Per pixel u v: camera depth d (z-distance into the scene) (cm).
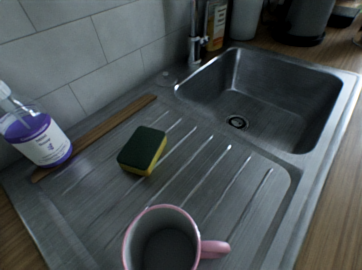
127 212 30.8
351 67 56.1
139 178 34.5
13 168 36.6
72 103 40.9
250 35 70.2
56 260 26.1
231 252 26.5
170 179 34.1
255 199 31.2
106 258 26.6
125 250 18.9
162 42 52.8
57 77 36.1
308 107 63.1
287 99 66.5
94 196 32.8
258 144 38.2
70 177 35.5
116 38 41.6
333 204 30.0
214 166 35.7
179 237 27.3
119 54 44.1
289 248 26.0
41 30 30.9
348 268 24.5
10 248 27.6
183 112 46.2
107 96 47.1
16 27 28.4
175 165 36.4
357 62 57.8
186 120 44.4
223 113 69.4
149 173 34.3
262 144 38.1
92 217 30.5
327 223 28.2
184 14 54.2
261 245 26.9
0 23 26.9
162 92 51.1
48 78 35.0
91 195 32.7
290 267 24.5
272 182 33.3
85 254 26.8
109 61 43.0
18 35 29.0
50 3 30.1
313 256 25.5
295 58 60.1
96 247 27.6
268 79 66.9
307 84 59.7
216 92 74.0
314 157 35.6
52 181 35.1
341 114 42.9
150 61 52.7
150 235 26.5
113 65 44.3
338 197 30.7
